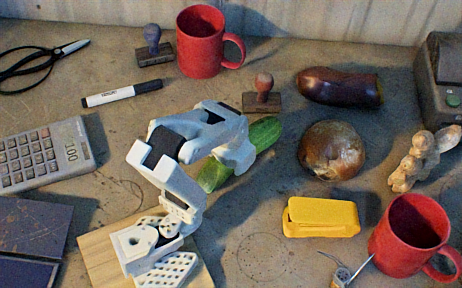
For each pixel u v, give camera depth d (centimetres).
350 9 93.1
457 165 84.4
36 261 71.2
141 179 80.3
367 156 84.6
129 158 52.4
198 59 88.0
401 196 69.6
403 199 70.8
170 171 51.4
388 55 97.6
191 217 65.0
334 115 89.1
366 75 86.9
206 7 88.9
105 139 84.2
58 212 73.7
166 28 99.1
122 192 78.9
